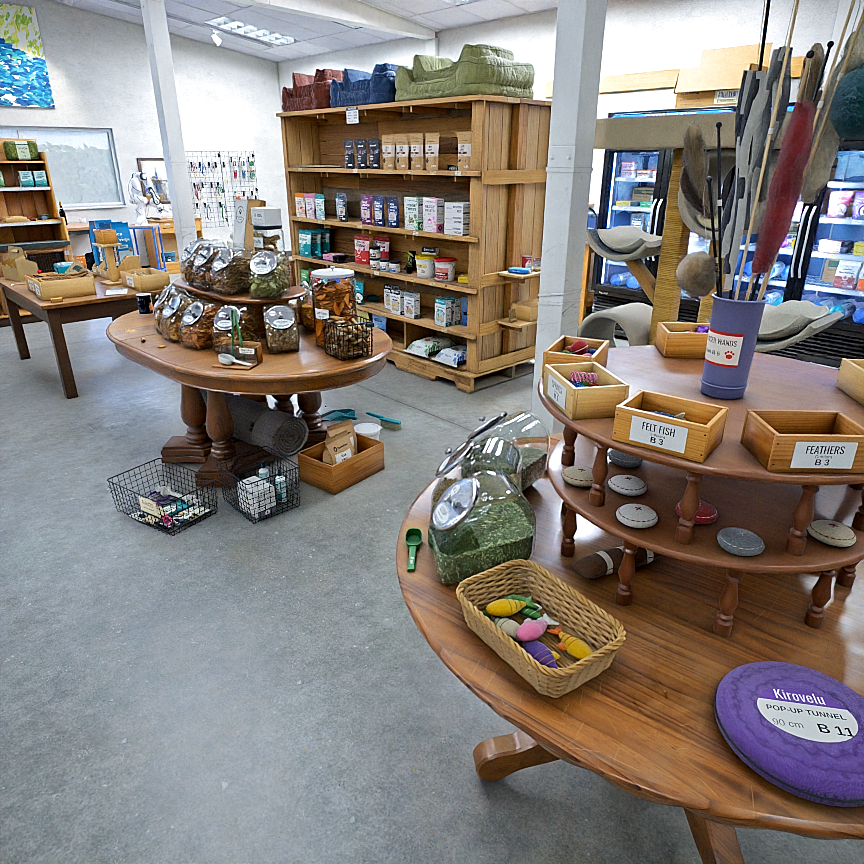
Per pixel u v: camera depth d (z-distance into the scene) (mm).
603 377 1395
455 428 4254
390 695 2140
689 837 1693
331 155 6039
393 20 7481
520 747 1793
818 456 1071
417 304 5226
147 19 5830
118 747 1951
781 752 989
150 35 5870
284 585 2691
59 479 3577
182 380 3073
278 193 11203
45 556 2886
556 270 3297
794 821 941
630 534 1291
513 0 6638
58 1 8329
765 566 1193
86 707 2093
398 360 5412
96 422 4348
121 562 2843
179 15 8412
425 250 5229
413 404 4668
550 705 1137
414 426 4286
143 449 3946
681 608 1383
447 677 2214
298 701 2116
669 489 1465
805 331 2789
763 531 1300
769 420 1171
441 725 2027
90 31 8685
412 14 7412
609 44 6414
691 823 1611
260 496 3131
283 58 10236
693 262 1319
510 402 4707
